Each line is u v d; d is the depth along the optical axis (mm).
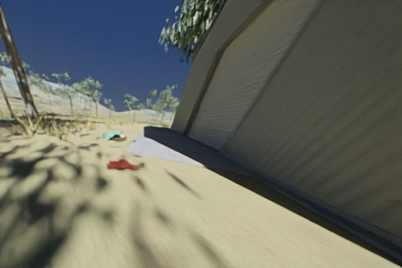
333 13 792
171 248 350
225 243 385
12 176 605
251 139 1180
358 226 517
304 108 823
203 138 2488
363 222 511
